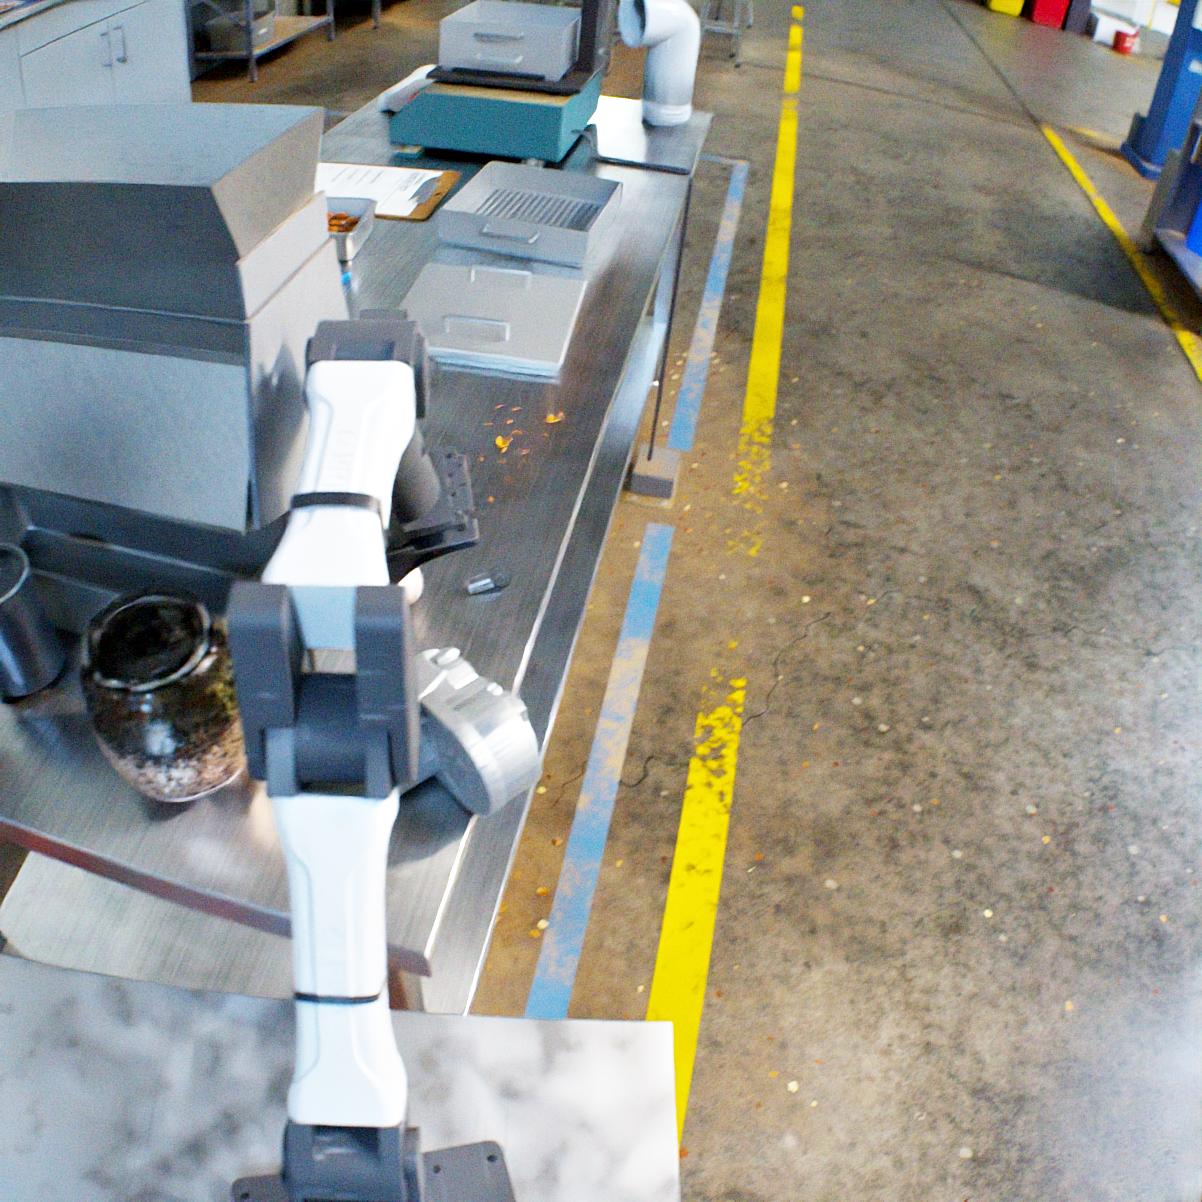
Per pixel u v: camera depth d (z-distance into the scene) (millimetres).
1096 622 2060
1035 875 1579
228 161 699
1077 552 2235
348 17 5662
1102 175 4735
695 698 1808
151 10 3096
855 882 1552
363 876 492
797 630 1958
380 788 490
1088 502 2392
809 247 3338
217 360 669
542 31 1556
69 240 626
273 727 479
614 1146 628
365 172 1600
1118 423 2712
